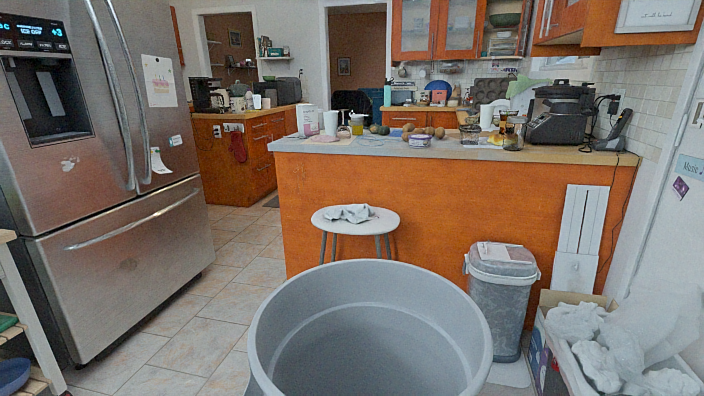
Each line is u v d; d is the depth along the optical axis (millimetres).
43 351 1256
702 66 1063
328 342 1081
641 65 1382
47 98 1296
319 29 4126
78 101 1352
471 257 1470
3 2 1086
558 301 1445
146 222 1684
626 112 1385
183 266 1959
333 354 1107
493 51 3575
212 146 3254
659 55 1273
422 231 1678
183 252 1950
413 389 1115
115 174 1504
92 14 1297
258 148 3355
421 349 1041
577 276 1492
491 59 3542
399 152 1559
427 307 995
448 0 3432
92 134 1395
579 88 1652
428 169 1563
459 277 1716
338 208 1524
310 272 980
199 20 4499
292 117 4021
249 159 3204
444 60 3880
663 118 1223
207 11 4386
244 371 1510
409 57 3703
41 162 1221
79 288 1386
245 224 3016
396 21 3612
